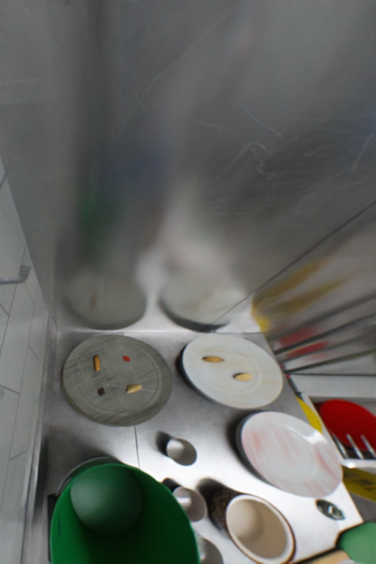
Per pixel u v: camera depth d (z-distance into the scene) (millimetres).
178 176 242
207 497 438
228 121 197
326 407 1142
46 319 543
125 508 434
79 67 170
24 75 175
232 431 499
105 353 614
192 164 230
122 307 521
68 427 528
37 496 386
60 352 643
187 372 551
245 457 449
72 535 359
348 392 1028
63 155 227
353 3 140
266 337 663
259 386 531
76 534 373
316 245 328
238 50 160
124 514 430
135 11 146
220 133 205
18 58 167
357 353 706
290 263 363
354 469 1037
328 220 286
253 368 559
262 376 544
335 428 1135
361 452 1124
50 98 187
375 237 309
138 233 316
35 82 178
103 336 638
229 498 388
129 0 142
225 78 173
